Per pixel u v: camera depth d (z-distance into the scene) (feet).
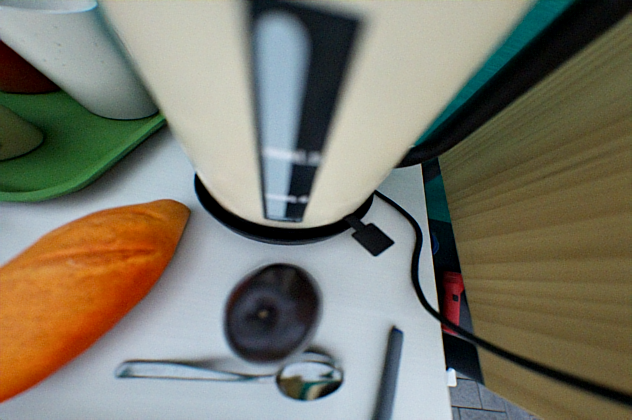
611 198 0.314
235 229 0.462
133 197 0.527
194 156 0.281
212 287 0.446
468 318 1.341
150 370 0.348
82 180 0.456
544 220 0.390
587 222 0.331
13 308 0.252
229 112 0.168
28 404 0.306
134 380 0.343
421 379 0.428
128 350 0.362
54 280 0.275
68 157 0.544
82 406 0.316
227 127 0.185
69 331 0.278
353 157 0.223
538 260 0.377
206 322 0.408
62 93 0.672
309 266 0.518
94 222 0.332
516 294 0.392
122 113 0.631
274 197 0.299
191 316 0.409
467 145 0.674
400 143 0.235
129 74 0.567
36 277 0.269
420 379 0.428
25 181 0.485
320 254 0.543
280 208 0.337
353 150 0.210
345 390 0.392
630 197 0.296
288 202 0.313
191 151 0.272
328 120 0.164
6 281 0.260
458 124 0.424
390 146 0.229
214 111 0.172
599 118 0.363
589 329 0.290
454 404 2.299
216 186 0.336
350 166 0.240
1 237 0.419
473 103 0.384
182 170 0.606
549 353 0.321
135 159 0.594
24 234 0.430
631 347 0.253
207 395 0.350
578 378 0.221
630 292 0.268
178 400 0.340
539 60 0.289
